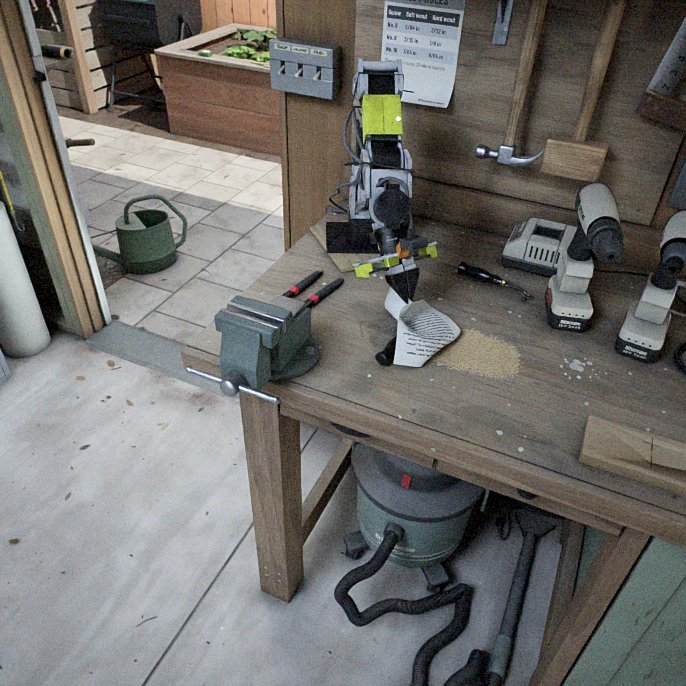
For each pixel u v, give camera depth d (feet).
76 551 5.748
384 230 3.525
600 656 3.938
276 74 4.635
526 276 4.240
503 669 4.917
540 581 5.656
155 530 5.953
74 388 7.456
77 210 7.335
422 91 4.347
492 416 3.174
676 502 2.781
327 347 3.571
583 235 3.552
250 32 13.732
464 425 3.118
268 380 3.338
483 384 3.363
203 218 10.955
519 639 5.229
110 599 5.394
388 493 4.927
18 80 6.170
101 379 7.596
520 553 5.781
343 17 4.344
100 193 11.586
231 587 5.520
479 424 3.126
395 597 5.493
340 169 5.063
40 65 6.344
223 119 13.271
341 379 3.360
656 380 3.432
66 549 5.761
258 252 10.078
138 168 12.526
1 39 5.878
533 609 5.442
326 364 3.453
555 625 4.798
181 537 5.902
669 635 3.580
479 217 4.677
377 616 5.132
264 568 5.220
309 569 5.682
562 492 2.878
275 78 4.658
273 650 5.096
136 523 6.007
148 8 13.186
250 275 9.526
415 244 3.375
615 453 2.918
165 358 7.919
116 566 5.643
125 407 7.233
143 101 15.778
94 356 7.929
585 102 3.796
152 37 13.558
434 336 3.507
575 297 3.753
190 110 13.498
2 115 6.408
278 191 11.872
